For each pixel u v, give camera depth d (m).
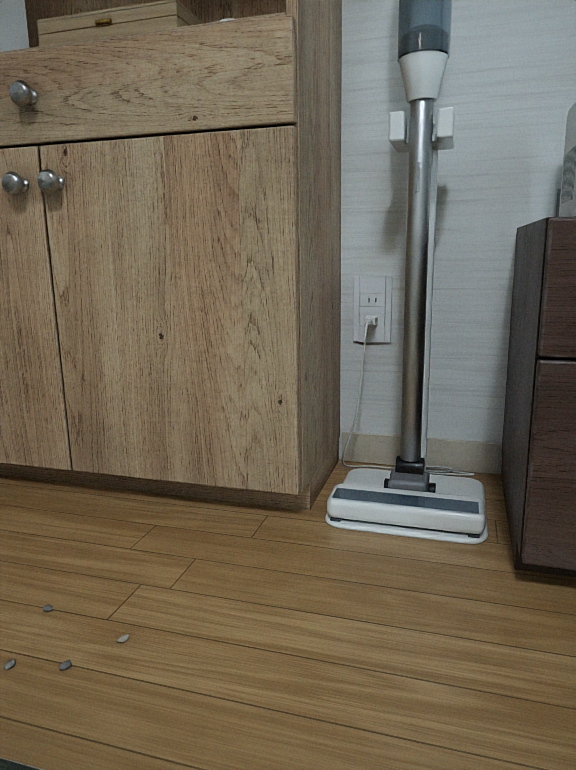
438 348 1.055
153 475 0.932
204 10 1.036
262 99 0.756
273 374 0.835
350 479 1.037
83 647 0.618
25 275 0.921
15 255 0.918
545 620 0.650
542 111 0.928
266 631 0.639
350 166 1.031
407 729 0.506
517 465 0.779
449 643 0.615
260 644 0.618
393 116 0.825
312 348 0.897
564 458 0.648
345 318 1.092
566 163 0.838
